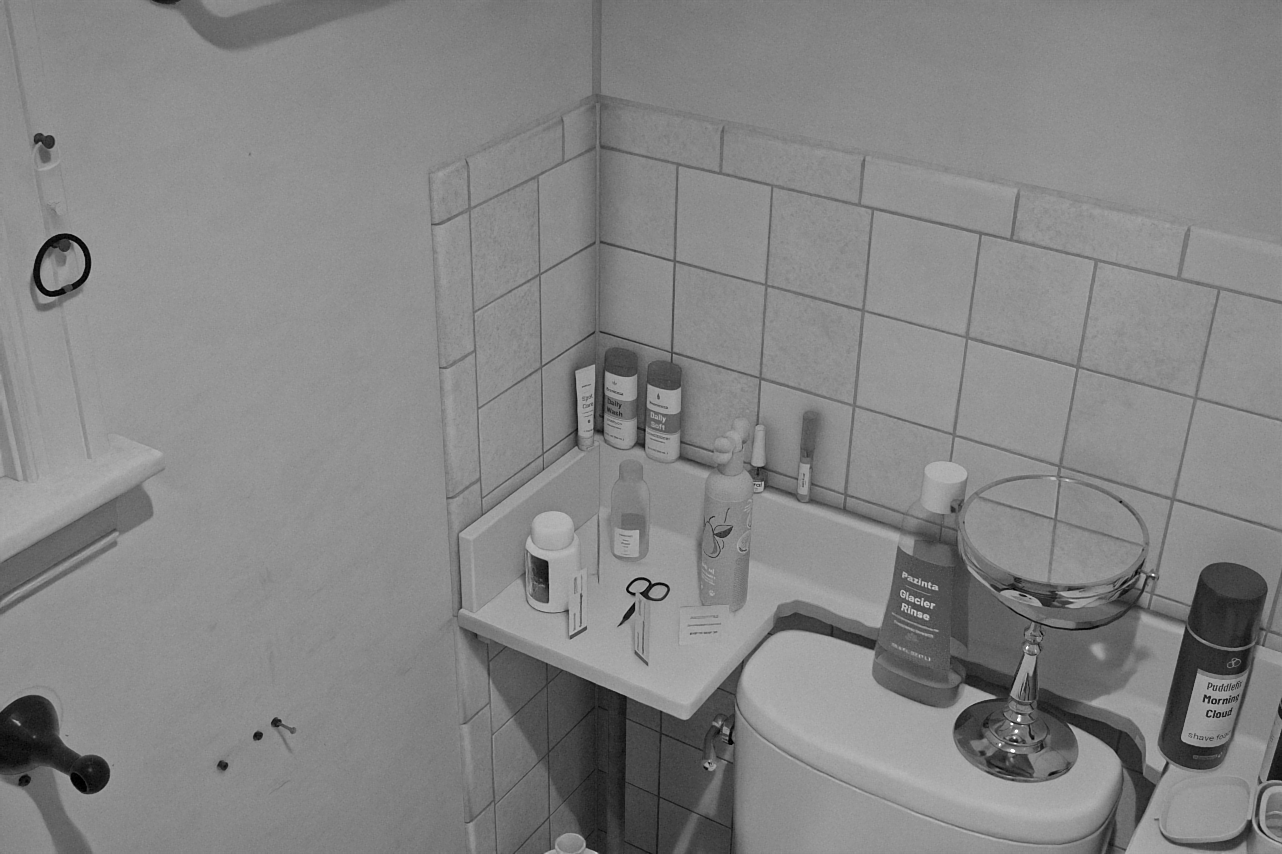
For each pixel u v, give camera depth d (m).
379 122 1.351
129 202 1.134
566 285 1.682
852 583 1.693
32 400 1.097
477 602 1.668
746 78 1.533
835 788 1.527
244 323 1.276
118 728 1.280
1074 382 1.472
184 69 1.144
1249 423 1.393
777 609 1.698
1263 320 1.347
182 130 1.159
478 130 1.479
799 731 1.540
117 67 1.090
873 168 1.491
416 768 1.708
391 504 1.528
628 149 1.637
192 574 1.306
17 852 1.218
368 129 1.341
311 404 1.379
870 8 1.431
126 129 1.113
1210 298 1.365
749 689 1.595
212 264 1.225
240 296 1.263
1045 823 1.440
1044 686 1.579
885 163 1.484
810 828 1.574
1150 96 1.327
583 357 1.757
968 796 1.459
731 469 1.601
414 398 1.511
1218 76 1.289
